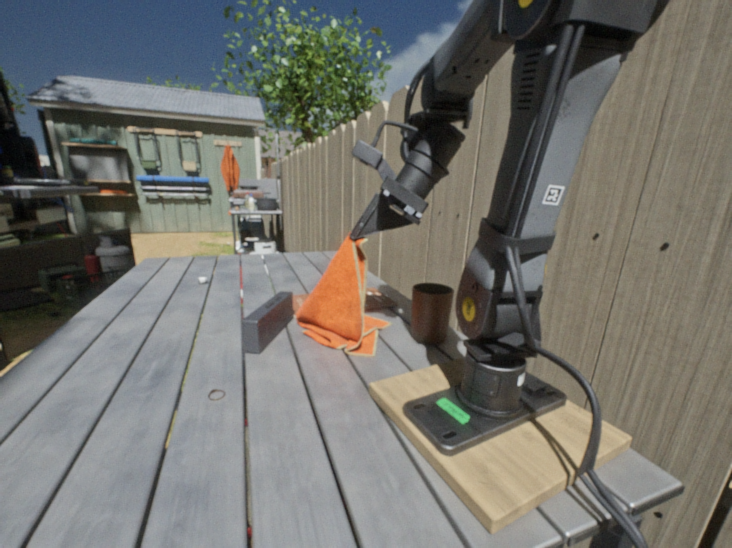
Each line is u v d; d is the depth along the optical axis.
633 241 0.383
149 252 4.541
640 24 0.218
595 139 0.415
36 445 0.320
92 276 2.132
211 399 0.394
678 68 0.333
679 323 0.348
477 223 0.633
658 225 0.359
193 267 1.004
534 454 0.307
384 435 0.348
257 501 0.271
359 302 0.523
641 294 0.380
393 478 0.297
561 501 0.280
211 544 0.238
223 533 0.245
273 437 0.340
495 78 0.563
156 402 0.388
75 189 3.509
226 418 0.365
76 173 5.431
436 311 0.533
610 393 0.421
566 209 0.459
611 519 0.267
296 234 2.761
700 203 0.325
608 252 0.410
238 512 0.262
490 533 0.250
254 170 6.474
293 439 0.338
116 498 0.270
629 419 0.402
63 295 1.943
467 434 0.316
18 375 0.432
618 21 0.212
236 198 3.195
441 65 0.403
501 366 0.336
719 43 0.304
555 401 0.370
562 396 0.380
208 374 0.448
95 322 0.598
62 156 5.426
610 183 0.402
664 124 0.348
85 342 0.524
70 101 5.156
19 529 0.244
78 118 5.352
